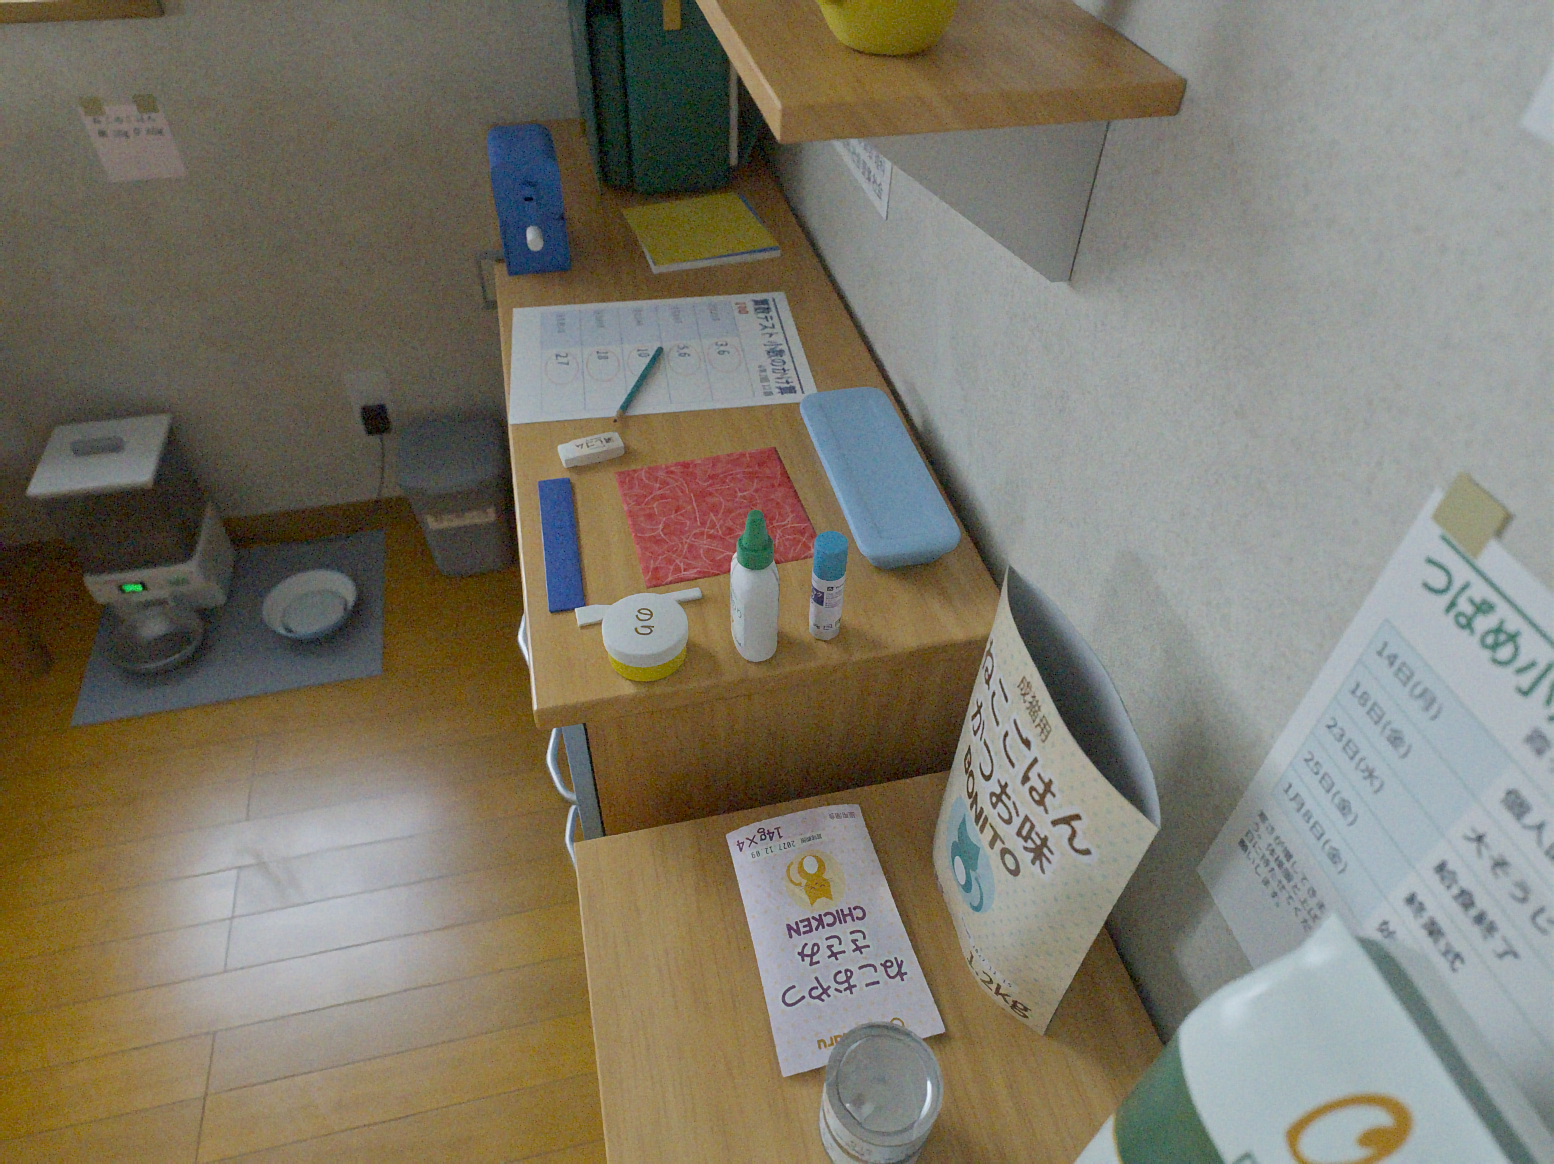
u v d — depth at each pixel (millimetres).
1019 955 623
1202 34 494
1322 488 460
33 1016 1256
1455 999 372
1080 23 569
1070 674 596
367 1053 1235
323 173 1462
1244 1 463
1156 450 585
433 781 1511
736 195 1286
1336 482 451
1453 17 362
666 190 1286
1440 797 417
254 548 1849
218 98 1365
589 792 806
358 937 1338
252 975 1299
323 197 1484
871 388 952
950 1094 636
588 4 1174
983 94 489
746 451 930
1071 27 563
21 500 1707
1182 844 620
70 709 1588
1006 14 577
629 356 1036
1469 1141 318
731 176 1350
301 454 1771
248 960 1312
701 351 1046
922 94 485
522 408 968
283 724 1578
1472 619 390
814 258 1195
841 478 857
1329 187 430
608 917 713
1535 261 346
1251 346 492
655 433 947
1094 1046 659
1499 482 372
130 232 1456
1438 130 375
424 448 1690
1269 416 487
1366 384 426
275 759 1532
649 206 1258
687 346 1052
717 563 825
